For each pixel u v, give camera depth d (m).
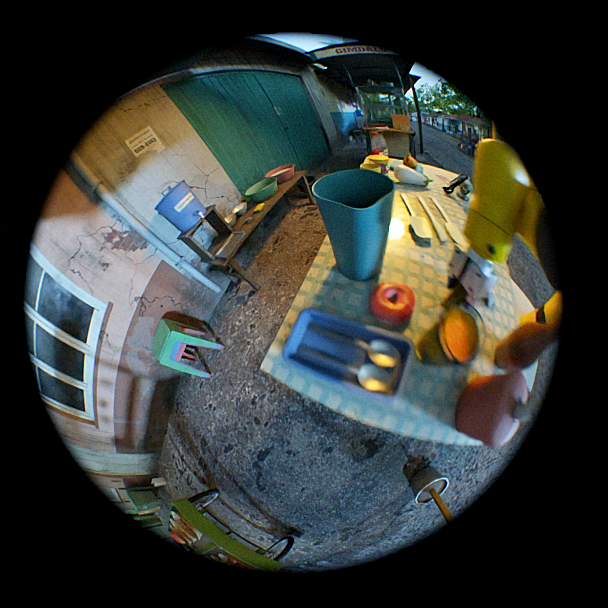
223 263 0.994
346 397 0.225
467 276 0.137
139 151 0.337
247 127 0.970
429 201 0.323
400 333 0.236
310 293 0.339
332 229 0.213
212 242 1.278
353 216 0.153
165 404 1.101
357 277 0.292
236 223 1.222
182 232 0.923
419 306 0.238
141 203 0.602
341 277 0.328
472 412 0.080
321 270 0.354
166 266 0.972
